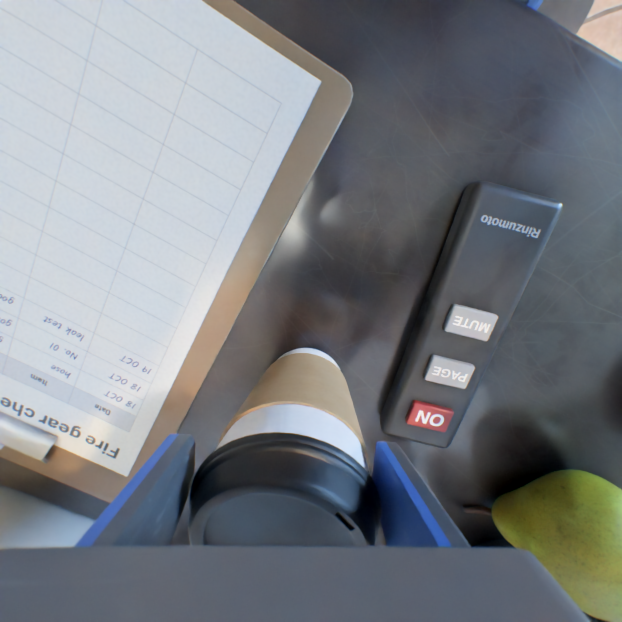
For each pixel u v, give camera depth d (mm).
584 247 168
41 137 161
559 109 149
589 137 152
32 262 182
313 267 178
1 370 206
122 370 201
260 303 187
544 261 171
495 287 160
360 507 94
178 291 183
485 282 159
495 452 211
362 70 148
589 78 145
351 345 192
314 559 53
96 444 221
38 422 218
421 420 183
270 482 89
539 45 142
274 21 144
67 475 233
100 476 232
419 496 88
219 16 141
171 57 147
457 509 228
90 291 186
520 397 197
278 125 153
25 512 241
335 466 97
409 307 183
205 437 220
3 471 239
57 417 216
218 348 194
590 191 159
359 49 146
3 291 188
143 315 189
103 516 72
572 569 162
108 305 188
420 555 55
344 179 163
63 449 226
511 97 148
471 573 53
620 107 148
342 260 176
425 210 166
